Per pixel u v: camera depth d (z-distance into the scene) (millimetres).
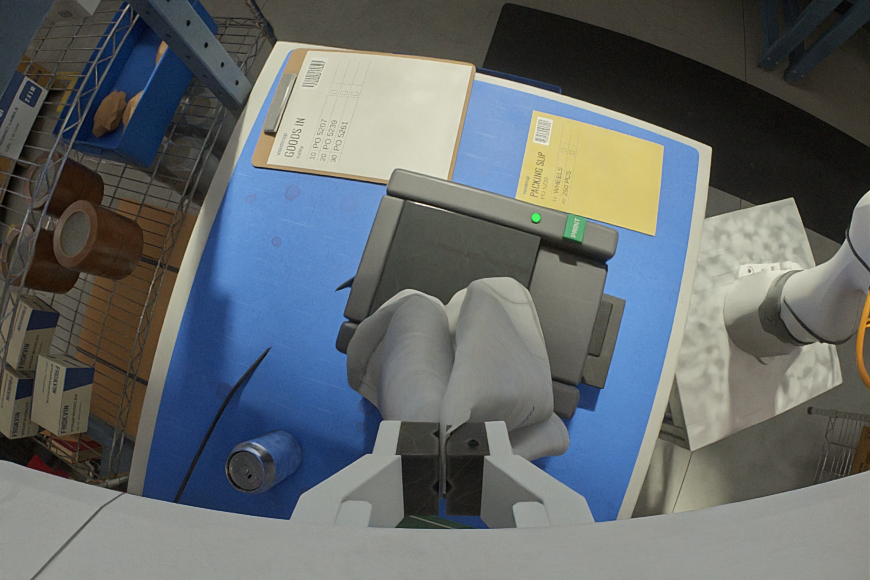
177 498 504
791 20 1403
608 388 552
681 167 584
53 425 722
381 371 267
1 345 756
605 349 524
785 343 551
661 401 547
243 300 597
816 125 1450
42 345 812
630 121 599
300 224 606
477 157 602
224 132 1055
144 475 575
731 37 1534
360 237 597
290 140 620
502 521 85
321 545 52
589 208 582
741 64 1514
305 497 72
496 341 176
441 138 605
